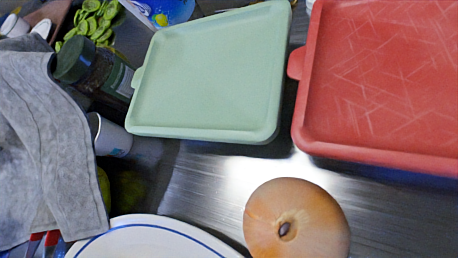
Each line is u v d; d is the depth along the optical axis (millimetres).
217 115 191
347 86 148
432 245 146
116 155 309
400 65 137
